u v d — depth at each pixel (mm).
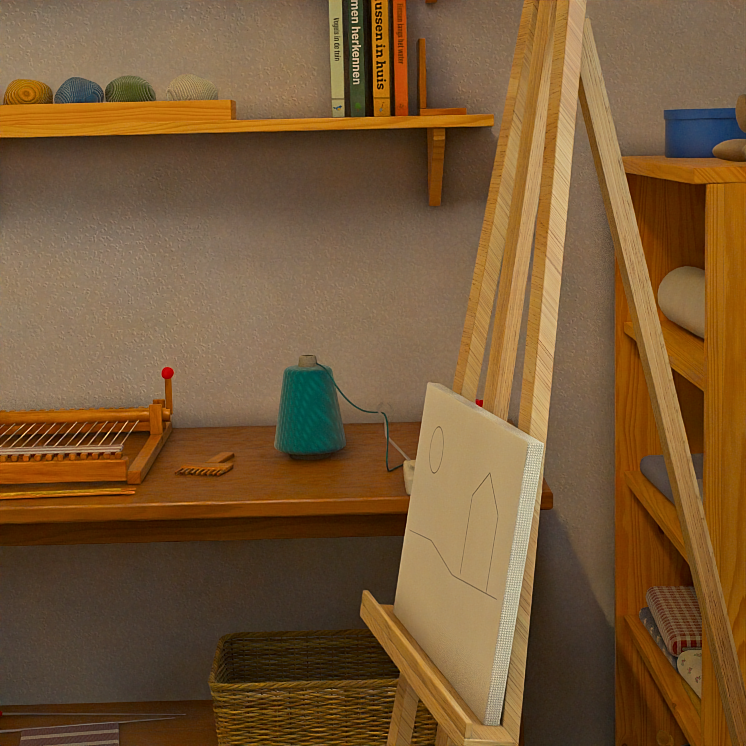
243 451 2706
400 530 2473
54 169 2869
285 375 2619
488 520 1691
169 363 2925
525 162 1752
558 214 1661
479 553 1708
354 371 2933
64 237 2887
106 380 2929
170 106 2672
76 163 2867
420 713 2613
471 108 2863
